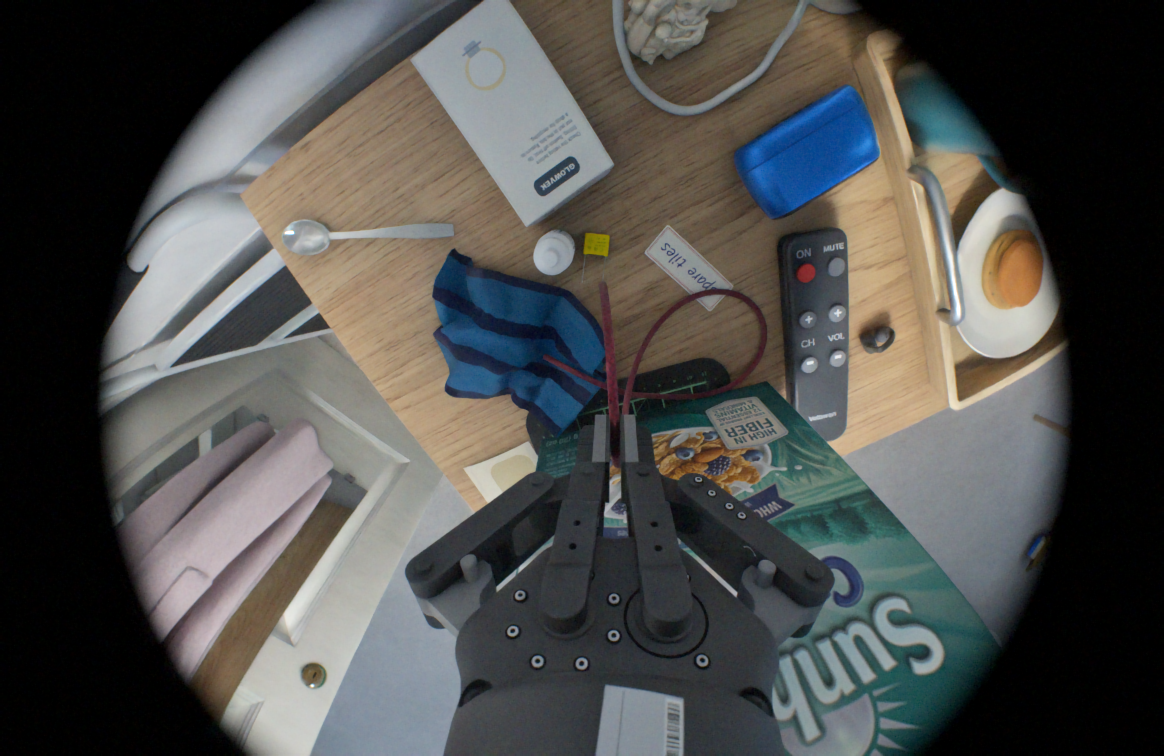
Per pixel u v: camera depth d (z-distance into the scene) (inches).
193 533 19.47
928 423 51.02
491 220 11.79
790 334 12.50
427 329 13.18
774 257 12.18
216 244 16.14
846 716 4.95
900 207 11.04
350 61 10.37
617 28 8.37
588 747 2.40
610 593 4.48
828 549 7.43
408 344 13.39
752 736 2.66
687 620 3.96
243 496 23.00
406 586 63.75
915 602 5.96
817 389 13.12
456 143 10.90
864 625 5.97
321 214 11.63
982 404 49.79
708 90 10.31
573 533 4.93
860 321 12.98
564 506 5.31
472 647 4.01
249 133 10.51
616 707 2.59
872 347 12.61
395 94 10.32
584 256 12.05
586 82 10.27
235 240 17.20
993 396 49.27
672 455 11.56
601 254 11.88
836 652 5.77
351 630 27.00
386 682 76.17
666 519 5.06
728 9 9.39
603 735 2.44
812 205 11.52
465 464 15.37
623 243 12.06
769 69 10.02
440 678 74.82
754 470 10.02
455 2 10.33
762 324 12.89
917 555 6.65
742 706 2.83
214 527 20.69
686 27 8.35
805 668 5.73
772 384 13.95
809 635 6.16
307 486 28.62
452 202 11.57
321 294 12.67
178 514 21.15
